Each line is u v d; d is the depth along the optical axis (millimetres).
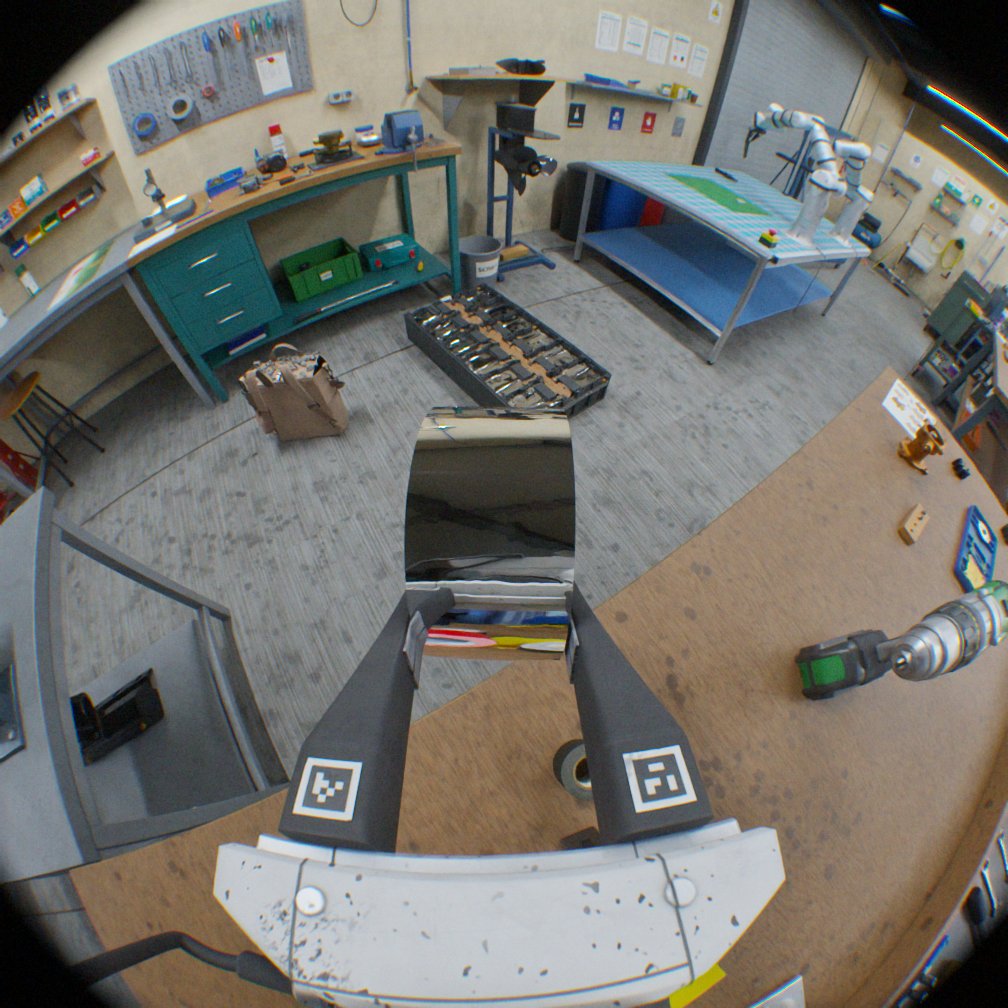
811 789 305
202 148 1065
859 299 2864
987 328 1458
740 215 1551
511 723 344
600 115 1955
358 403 1697
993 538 466
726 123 2240
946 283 2995
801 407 1880
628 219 2498
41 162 491
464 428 123
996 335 1297
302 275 1685
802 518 467
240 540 1354
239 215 1071
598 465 1589
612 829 69
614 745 79
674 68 1705
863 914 211
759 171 2909
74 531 575
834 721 340
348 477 1509
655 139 2289
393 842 75
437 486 111
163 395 1725
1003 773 238
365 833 63
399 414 1672
